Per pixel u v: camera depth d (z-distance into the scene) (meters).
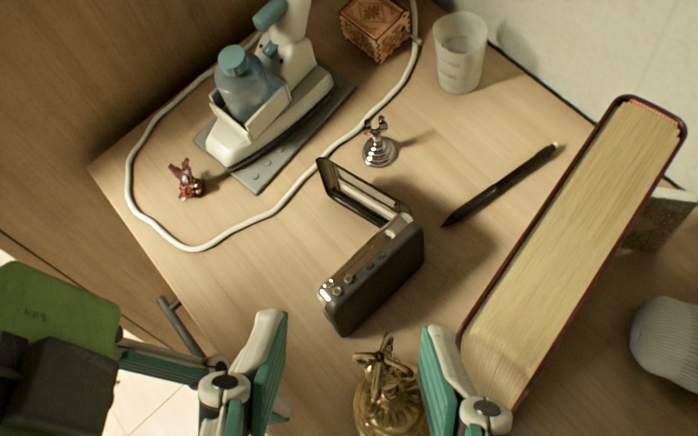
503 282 0.322
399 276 0.561
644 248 0.560
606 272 0.564
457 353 0.232
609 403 0.518
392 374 0.398
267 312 0.248
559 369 0.535
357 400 0.525
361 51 0.714
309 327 0.585
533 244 0.328
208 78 0.732
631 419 0.510
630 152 0.342
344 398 0.552
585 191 0.336
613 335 0.540
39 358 0.240
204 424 0.185
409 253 0.539
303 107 0.656
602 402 0.519
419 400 0.481
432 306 0.575
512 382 0.328
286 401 0.387
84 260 0.836
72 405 0.243
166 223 0.657
